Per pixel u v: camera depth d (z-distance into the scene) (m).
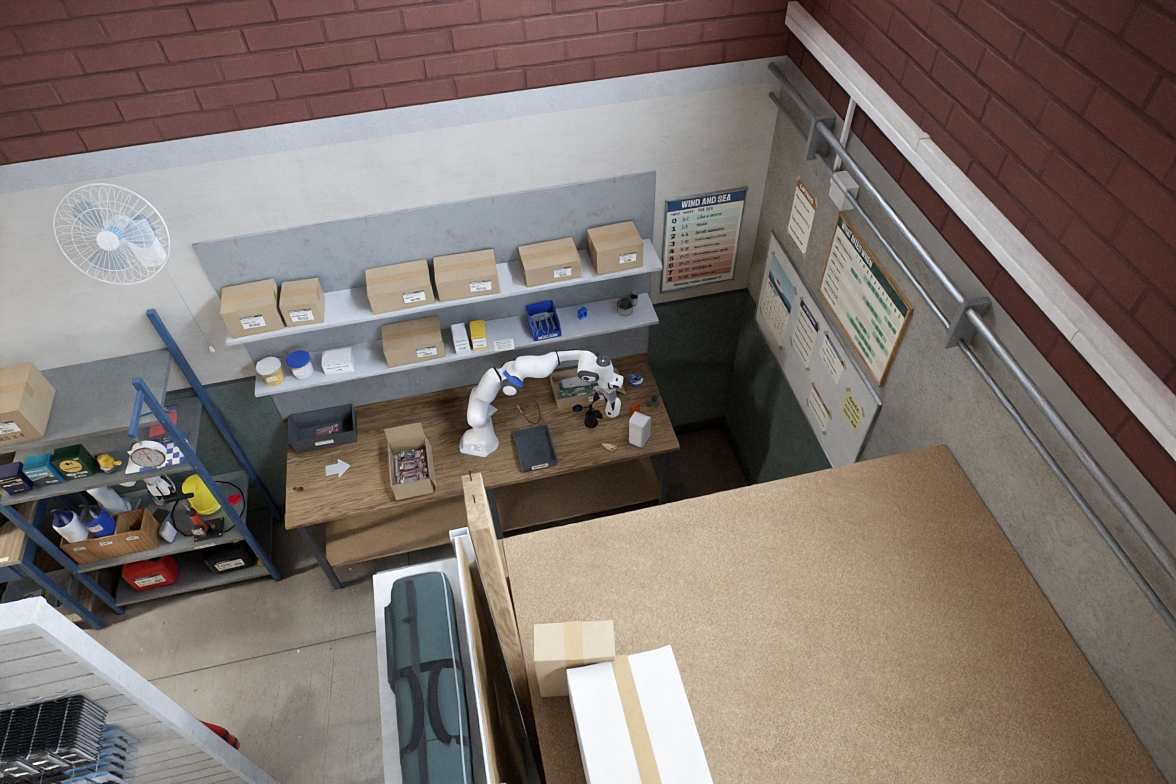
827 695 2.222
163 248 3.171
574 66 3.251
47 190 3.126
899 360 3.002
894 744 2.130
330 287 3.806
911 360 2.917
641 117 3.507
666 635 2.351
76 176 3.111
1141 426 1.923
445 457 4.330
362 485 4.220
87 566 4.270
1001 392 2.357
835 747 2.129
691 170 3.790
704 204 3.957
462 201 3.615
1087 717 2.163
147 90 2.928
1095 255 1.964
